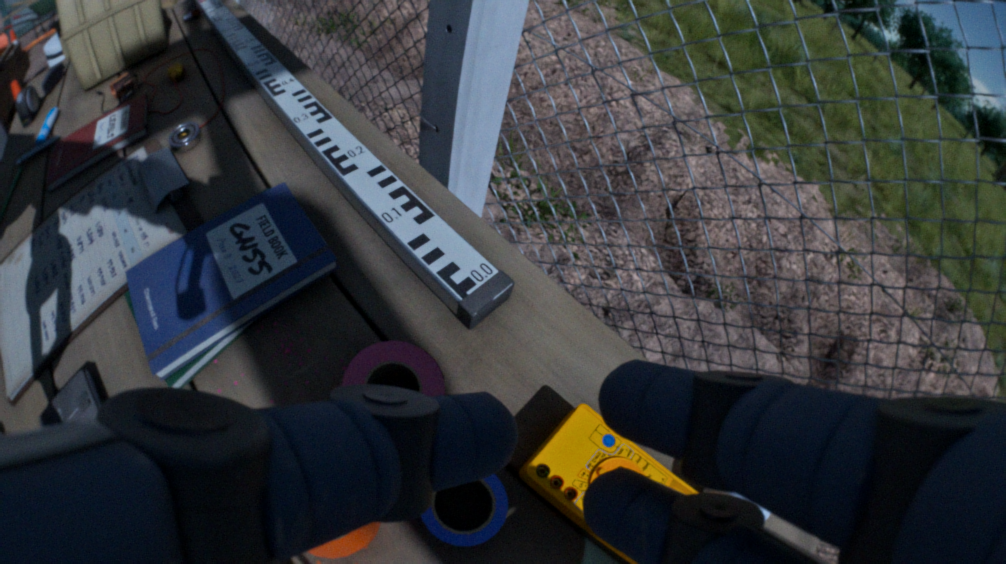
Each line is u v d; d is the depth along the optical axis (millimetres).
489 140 739
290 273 286
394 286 334
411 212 358
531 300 358
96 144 315
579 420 269
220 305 251
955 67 13060
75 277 223
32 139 289
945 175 3826
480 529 205
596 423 270
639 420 61
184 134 375
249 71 457
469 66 563
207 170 359
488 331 328
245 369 251
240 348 260
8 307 158
